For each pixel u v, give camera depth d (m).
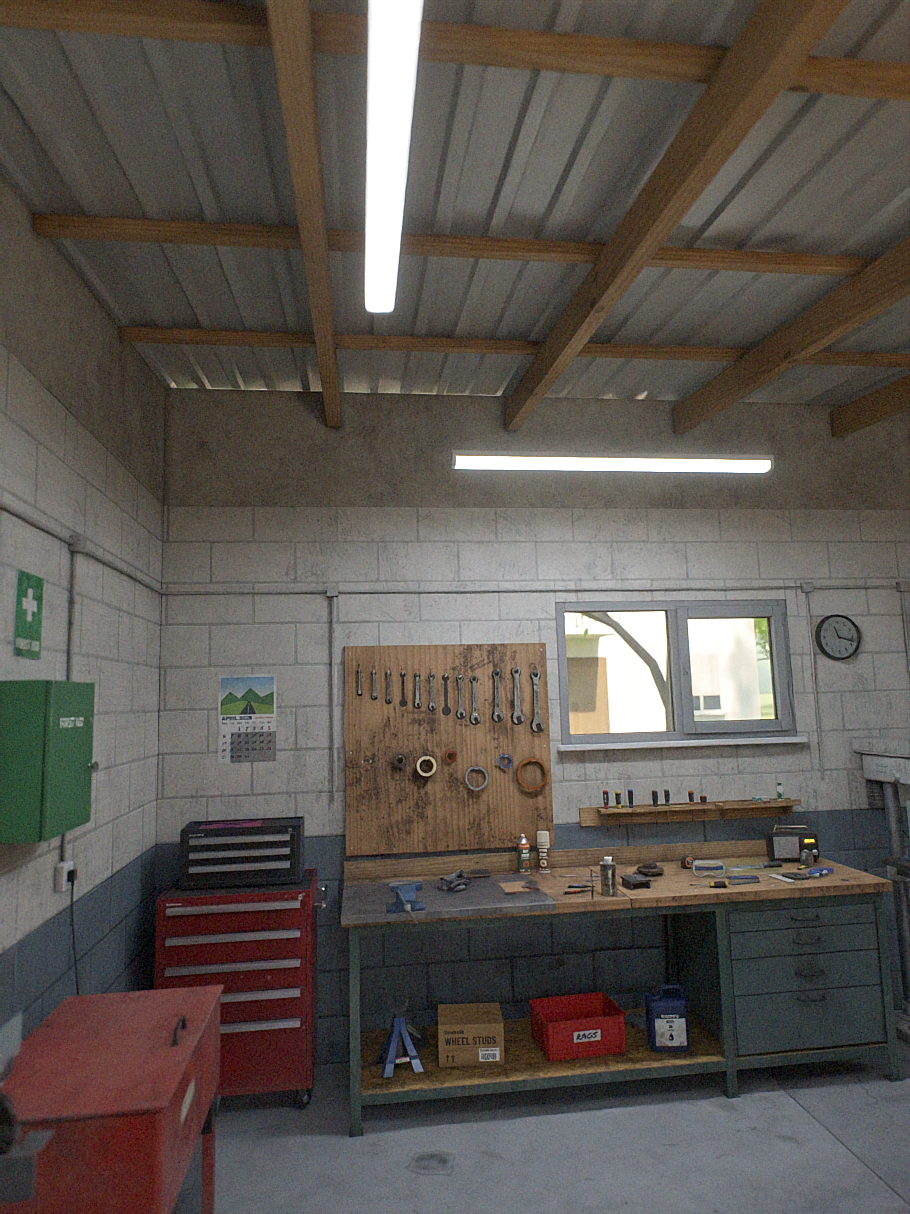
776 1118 3.229
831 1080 3.529
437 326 3.469
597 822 4.131
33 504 2.438
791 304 3.297
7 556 2.248
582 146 2.167
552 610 4.276
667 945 4.059
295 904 3.405
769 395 4.574
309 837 3.952
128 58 1.840
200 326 3.425
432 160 2.255
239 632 4.040
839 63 1.836
